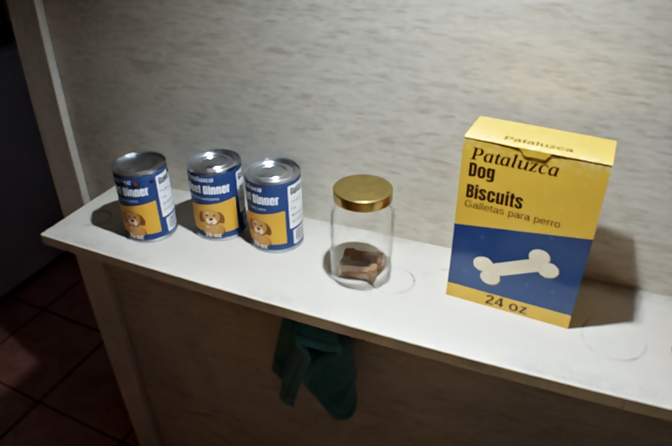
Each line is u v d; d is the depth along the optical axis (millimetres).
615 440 835
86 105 933
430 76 673
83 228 836
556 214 578
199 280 726
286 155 818
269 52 744
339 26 687
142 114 891
